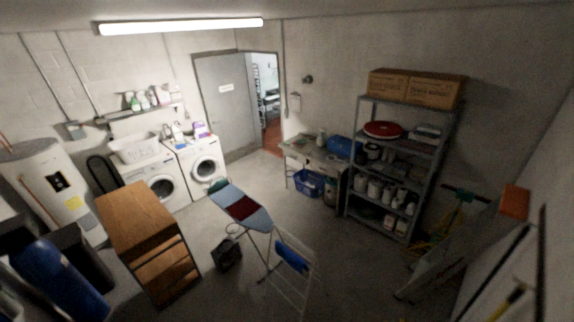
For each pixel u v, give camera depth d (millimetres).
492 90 1985
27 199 2475
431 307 2268
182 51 3588
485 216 1767
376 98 2341
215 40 3902
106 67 2988
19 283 1837
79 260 2208
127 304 2417
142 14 1048
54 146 2501
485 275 1671
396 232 2901
